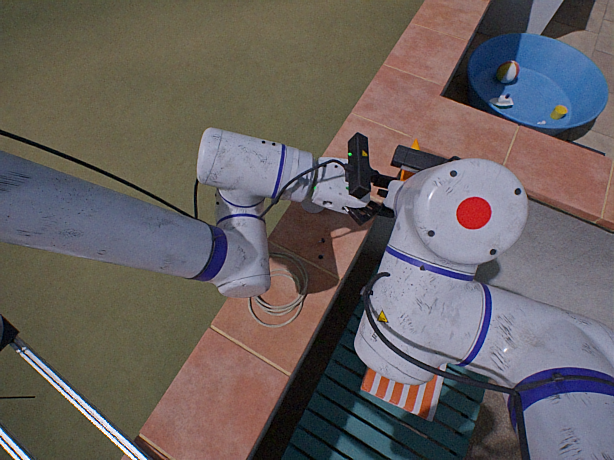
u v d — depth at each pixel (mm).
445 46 1268
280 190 580
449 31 1304
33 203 354
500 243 298
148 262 468
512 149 1061
